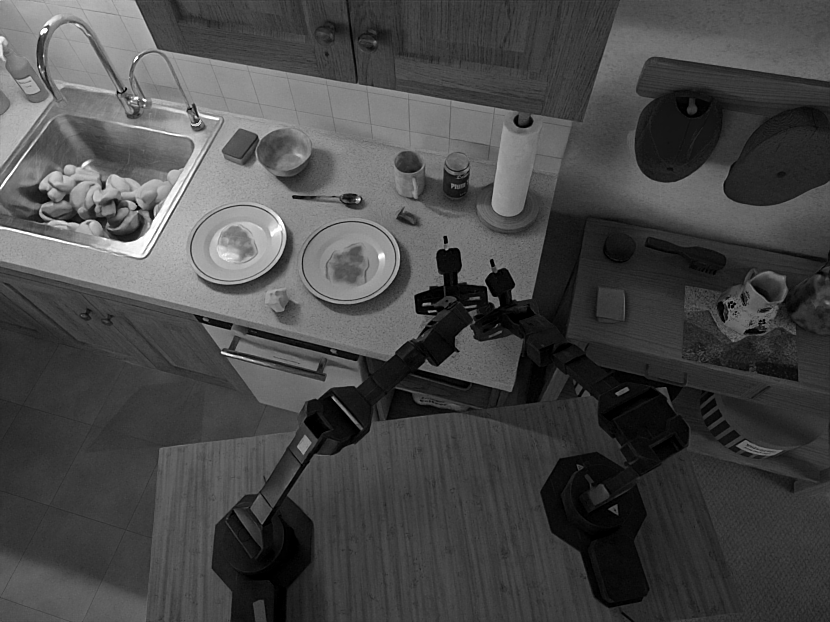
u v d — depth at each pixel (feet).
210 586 4.038
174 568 4.100
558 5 2.800
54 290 5.714
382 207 5.116
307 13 3.193
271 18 3.299
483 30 2.994
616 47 4.058
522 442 4.406
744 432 6.063
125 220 5.658
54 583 6.629
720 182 4.819
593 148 4.873
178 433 7.367
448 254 3.876
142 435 7.374
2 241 5.106
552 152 4.992
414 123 5.139
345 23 3.179
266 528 3.653
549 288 6.830
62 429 7.451
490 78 3.228
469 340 4.505
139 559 6.708
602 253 5.317
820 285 4.606
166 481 4.377
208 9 3.368
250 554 3.686
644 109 4.275
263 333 5.033
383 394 3.554
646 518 4.128
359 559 4.079
